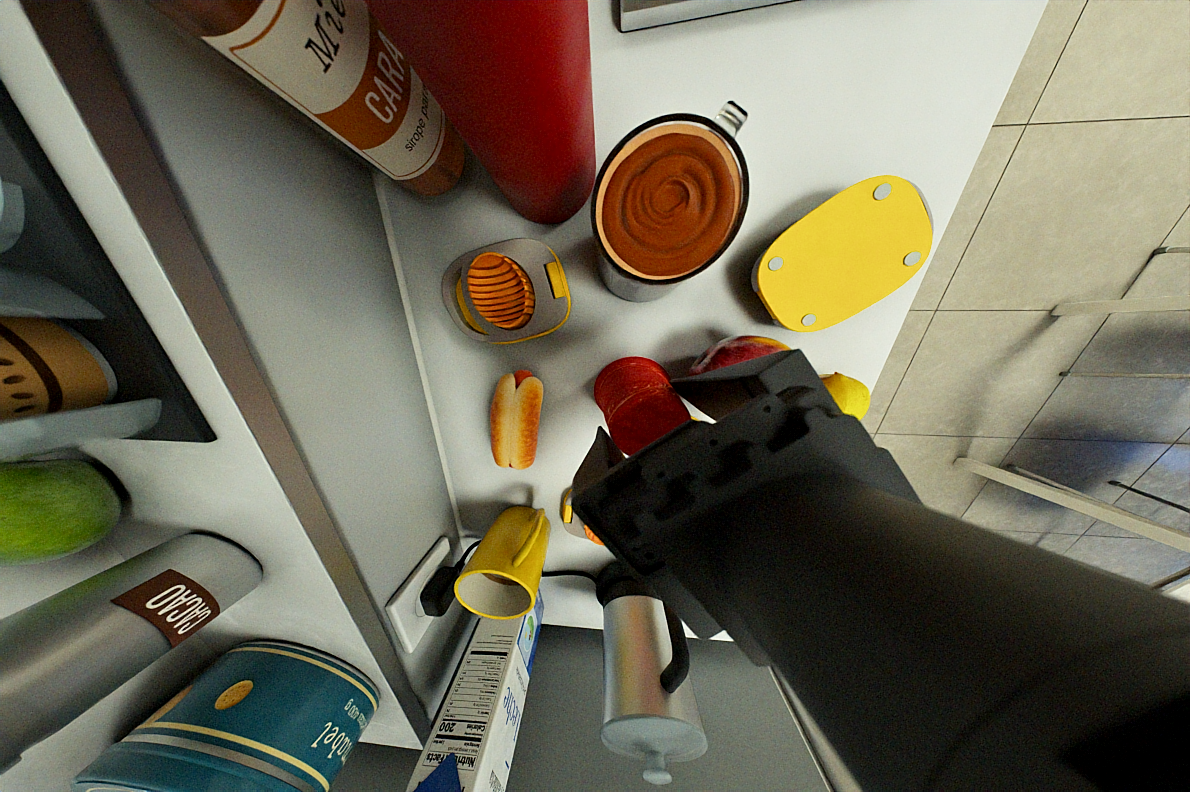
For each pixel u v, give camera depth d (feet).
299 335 0.505
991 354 3.208
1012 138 2.494
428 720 0.945
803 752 0.978
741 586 0.198
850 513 0.171
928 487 3.960
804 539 0.172
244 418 0.420
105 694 0.396
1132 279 2.823
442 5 0.222
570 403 0.851
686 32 0.523
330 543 0.561
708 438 0.244
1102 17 2.185
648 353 0.770
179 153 0.357
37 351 0.331
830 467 0.233
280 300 0.473
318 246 0.532
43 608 0.385
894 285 0.580
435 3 0.221
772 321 0.711
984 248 2.824
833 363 0.739
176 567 0.472
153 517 0.537
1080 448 3.555
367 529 0.668
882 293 0.588
